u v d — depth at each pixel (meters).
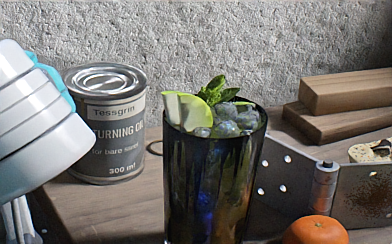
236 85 0.887
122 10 0.799
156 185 0.755
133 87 0.735
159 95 0.856
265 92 0.905
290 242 0.631
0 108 0.299
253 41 0.870
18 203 0.373
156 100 0.858
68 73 0.758
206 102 0.603
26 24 0.770
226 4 0.838
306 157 0.668
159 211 0.714
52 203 0.725
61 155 0.302
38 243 0.369
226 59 0.867
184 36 0.837
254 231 0.684
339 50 0.919
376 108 0.860
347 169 0.654
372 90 0.848
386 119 0.850
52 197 0.732
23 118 0.301
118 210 0.715
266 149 0.704
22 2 0.759
